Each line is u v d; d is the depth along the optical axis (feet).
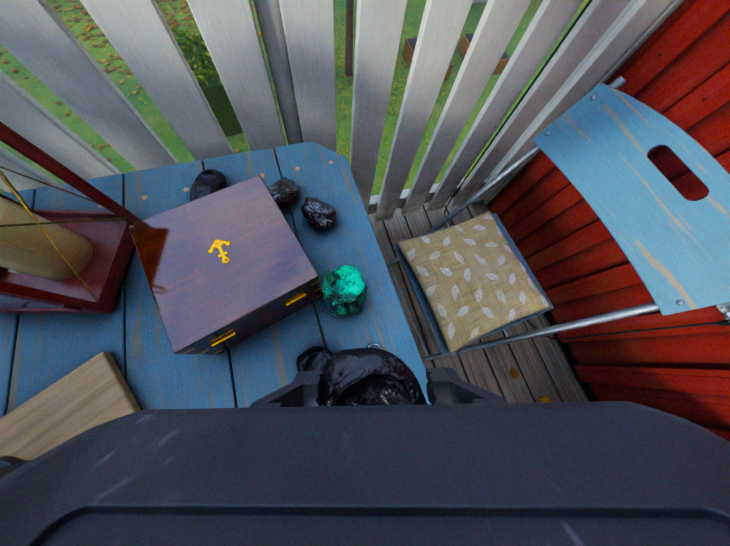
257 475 0.208
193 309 0.932
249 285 0.982
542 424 0.249
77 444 0.244
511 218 4.139
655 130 1.410
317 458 0.222
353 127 2.240
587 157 1.655
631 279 2.673
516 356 3.648
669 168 2.262
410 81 1.991
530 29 1.894
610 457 0.208
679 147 1.350
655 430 0.234
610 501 0.173
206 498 0.190
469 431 0.244
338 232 1.478
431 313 2.235
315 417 0.277
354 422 0.265
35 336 1.158
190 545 0.166
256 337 1.235
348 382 0.393
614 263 2.853
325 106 1.982
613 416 0.255
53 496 0.197
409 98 2.123
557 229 3.416
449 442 0.232
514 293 2.218
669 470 0.194
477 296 2.183
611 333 2.781
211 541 0.168
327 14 1.461
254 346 1.219
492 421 0.256
